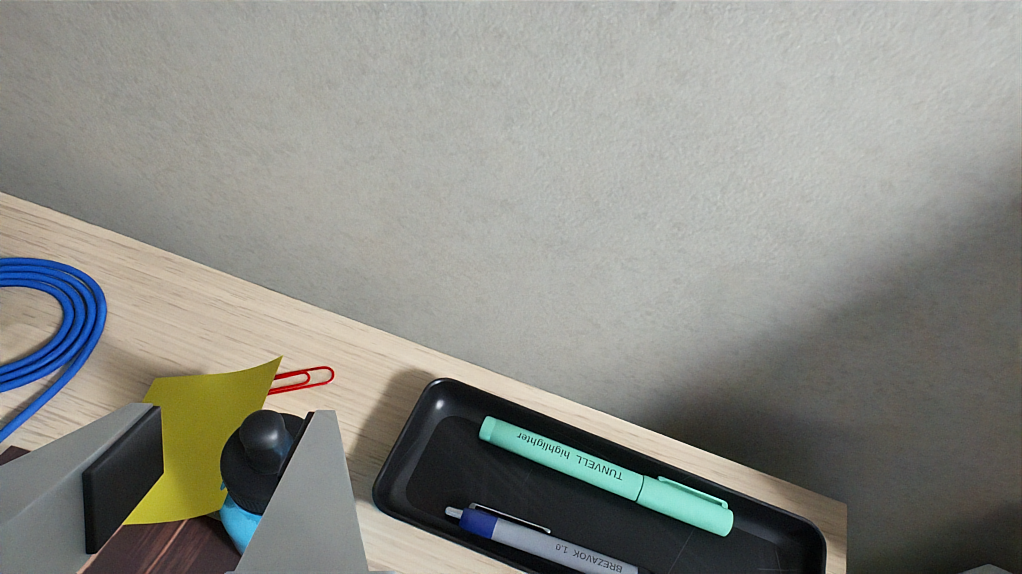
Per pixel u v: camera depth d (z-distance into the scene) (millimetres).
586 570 293
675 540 316
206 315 353
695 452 349
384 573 102
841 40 201
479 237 325
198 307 355
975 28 189
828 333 298
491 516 299
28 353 326
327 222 356
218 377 319
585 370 385
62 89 343
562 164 272
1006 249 238
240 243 401
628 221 285
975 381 292
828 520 337
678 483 322
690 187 261
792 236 263
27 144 392
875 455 357
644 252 296
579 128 256
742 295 297
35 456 134
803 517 317
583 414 352
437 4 236
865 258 260
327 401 334
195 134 335
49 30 313
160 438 164
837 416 342
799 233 261
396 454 307
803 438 366
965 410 308
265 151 328
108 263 363
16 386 313
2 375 314
